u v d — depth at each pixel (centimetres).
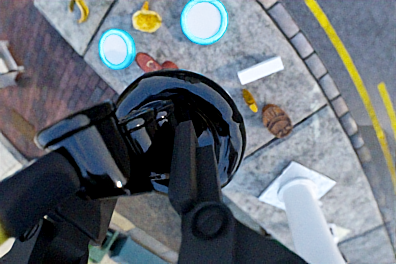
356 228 54.6
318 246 29.6
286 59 34.8
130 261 257.0
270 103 40.1
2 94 192.1
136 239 291.2
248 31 33.8
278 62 33.2
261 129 43.6
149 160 6.3
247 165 49.6
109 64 40.7
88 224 6.0
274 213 56.9
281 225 59.6
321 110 38.9
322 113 38.8
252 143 45.9
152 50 39.3
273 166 48.1
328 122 39.2
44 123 196.8
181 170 5.1
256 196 54.3
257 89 39.2
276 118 37.8
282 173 47.2
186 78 9.8
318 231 32.5
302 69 35.2
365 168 141.6
